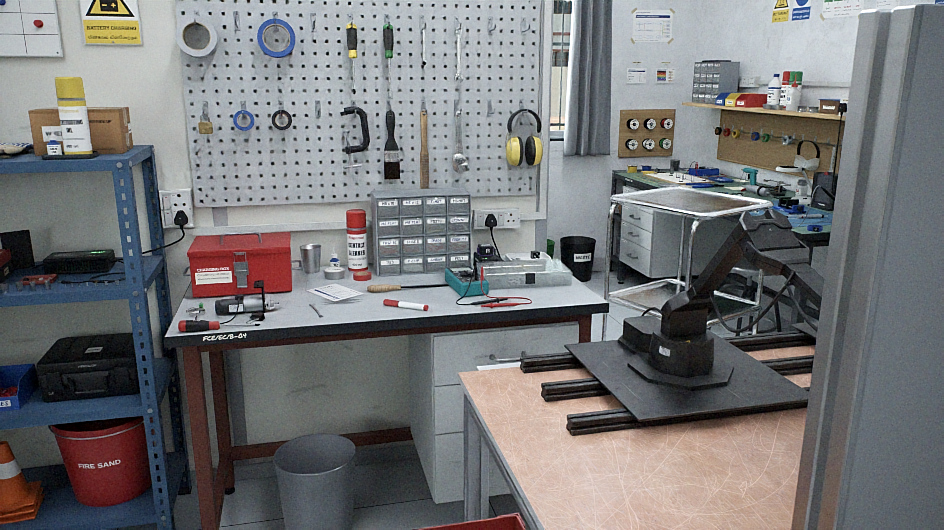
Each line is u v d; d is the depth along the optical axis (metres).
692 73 5.112
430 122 2.418
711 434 1.335
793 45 4.095
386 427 2.684
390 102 2.369
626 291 3.295
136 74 2.189
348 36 2.242
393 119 2.346
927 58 0.385
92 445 2.094
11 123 2.143
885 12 0.407
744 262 3.627
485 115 2.457
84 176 2.226
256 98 2.270
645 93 5.066
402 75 2.358
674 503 1.123
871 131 0.424
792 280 1.163
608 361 1.575
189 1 2.157
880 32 0.409
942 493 0.471
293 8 2.230
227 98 2.250
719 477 1.195
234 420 2.533
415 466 2.690
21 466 2.403
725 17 4.716
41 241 2.244
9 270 2.066
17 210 2.206
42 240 2.244
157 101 2.222
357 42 2.299
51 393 2.068
